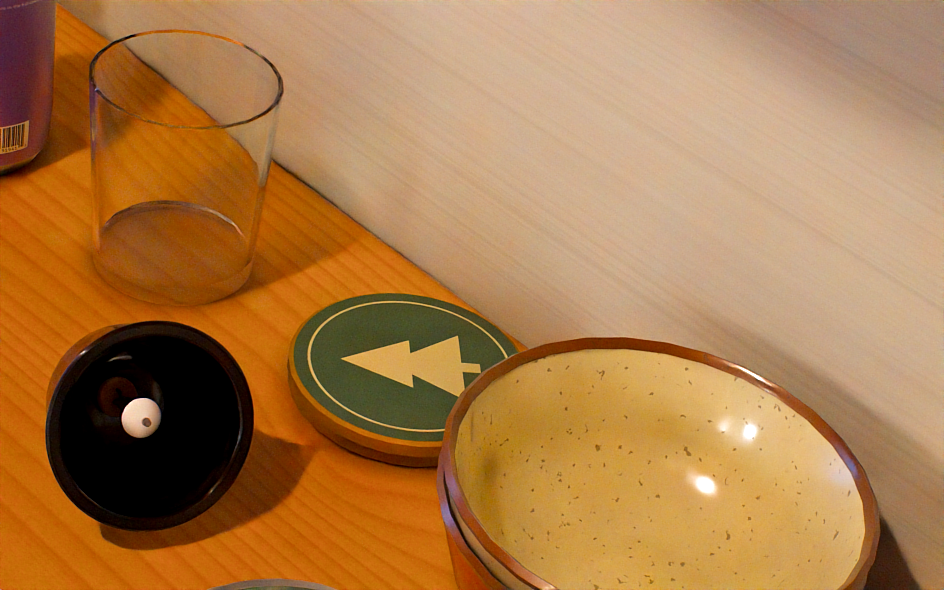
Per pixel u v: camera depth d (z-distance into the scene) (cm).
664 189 75.2
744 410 71.3
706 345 76.3
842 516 67.3
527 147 80.0
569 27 76.1
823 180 69.5
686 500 72.0
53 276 82.1
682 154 74.0
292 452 75.4
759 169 71.5
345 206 90.1
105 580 68.3
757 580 69.3
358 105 87.0
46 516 70.4
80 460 70.7
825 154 69.1
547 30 77.0
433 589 70.5
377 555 71.5
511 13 78.1
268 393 78.1
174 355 72.3
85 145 90.7
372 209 88.7
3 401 75.1
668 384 72.0
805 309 72.1
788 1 68.1
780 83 69.5
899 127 66.4
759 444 71.1
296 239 87.2
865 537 64.7
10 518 70.0
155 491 70.2
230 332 80.9
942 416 69.1
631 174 76.2
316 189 91.2
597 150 77.2
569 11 75.8
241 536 71.2
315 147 90.2
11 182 87.3
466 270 85.3
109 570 68.7
